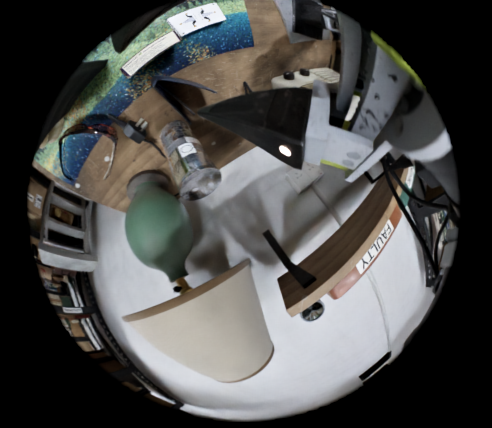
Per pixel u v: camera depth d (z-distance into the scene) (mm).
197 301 124
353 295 290
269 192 450
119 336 312
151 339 88
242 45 139
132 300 401
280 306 335
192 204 485
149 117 192
